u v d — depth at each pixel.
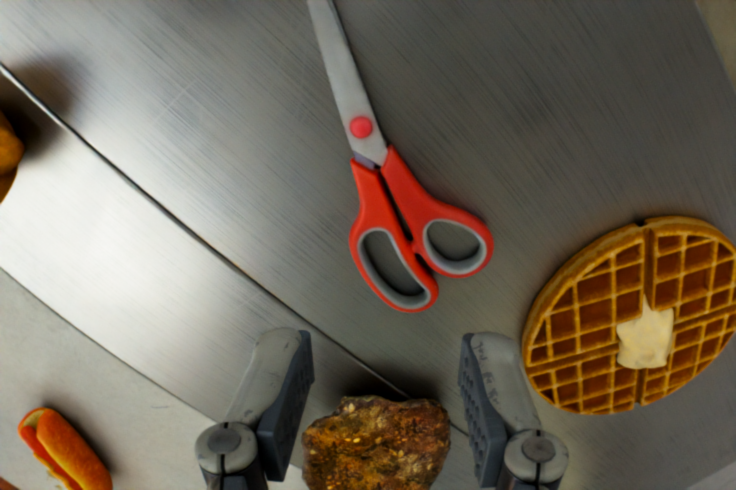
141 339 0.322
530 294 0.290
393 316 0.302
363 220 0.249
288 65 0.212
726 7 0.923
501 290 0.289
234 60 0.210
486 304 0.295
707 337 0.292
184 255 0.277
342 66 0.205
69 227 0.266
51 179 0.245
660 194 0.246
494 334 0.111
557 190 0.248
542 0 0.191
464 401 0.106
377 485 0.336
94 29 0.196
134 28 0.198
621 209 0.253
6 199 0.253
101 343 0.327
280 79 0.216
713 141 0.225
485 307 0.297
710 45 0.194
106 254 0.278
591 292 0.273
